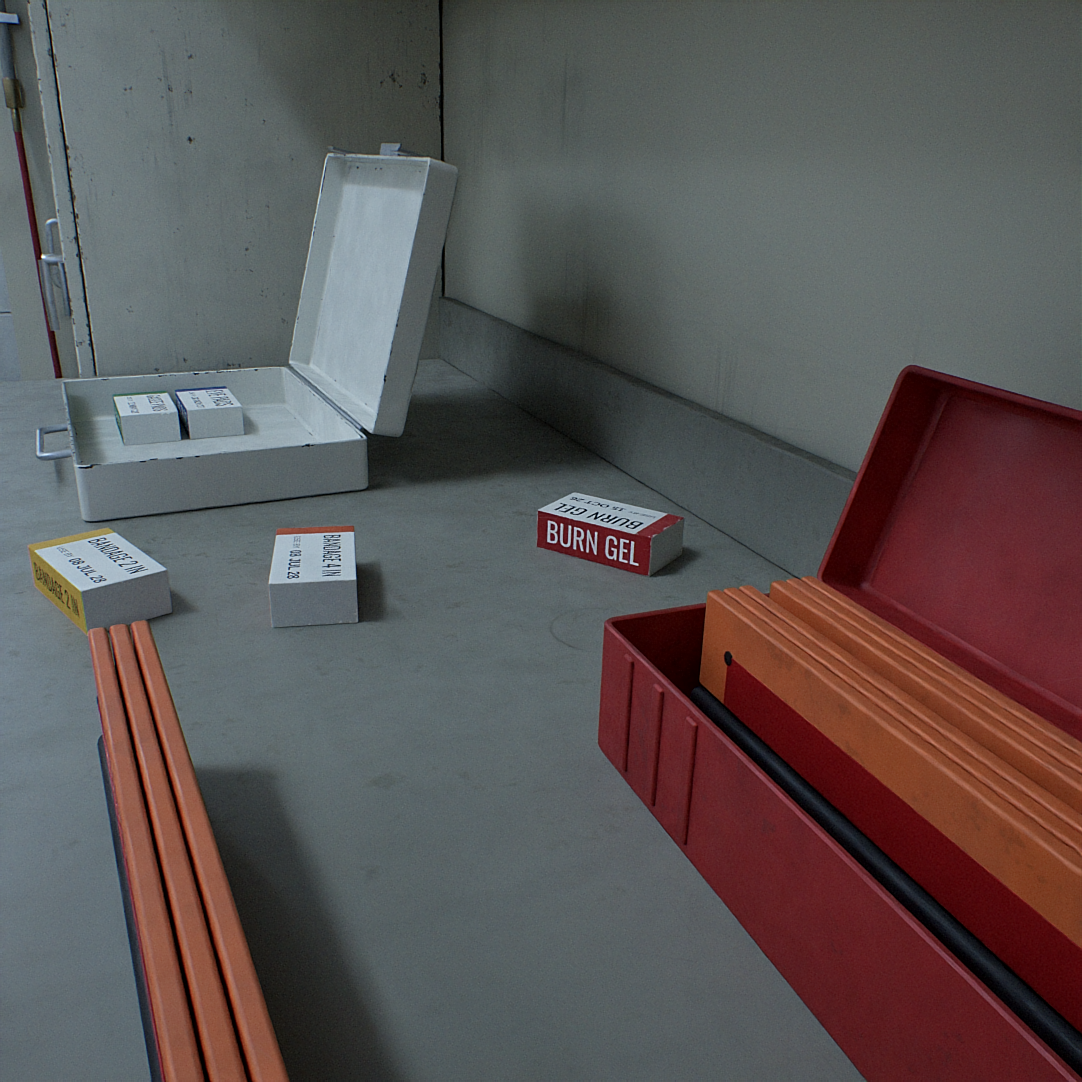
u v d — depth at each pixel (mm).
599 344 1060
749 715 477
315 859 441
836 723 415
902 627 498
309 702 566
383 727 544
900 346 653
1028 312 559
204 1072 260
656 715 453
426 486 937
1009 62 551
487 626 663
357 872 434
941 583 513
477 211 1355
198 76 1299
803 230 730
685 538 826
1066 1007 319
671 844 457
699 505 868
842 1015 348
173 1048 246
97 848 444
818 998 360
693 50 833
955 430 524
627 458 983
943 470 526
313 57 1344
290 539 714
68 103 1254
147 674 419
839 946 345
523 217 1210
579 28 1017
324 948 392
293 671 599
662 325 933
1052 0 522
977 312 592
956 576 506
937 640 496
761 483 778
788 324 759
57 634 636
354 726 544
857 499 538
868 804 401
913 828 377
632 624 511
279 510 864
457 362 1441
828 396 725
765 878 385
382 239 1015
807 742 435
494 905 417
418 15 1377
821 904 352
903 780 380
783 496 753
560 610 689
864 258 674
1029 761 371
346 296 1104
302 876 431
